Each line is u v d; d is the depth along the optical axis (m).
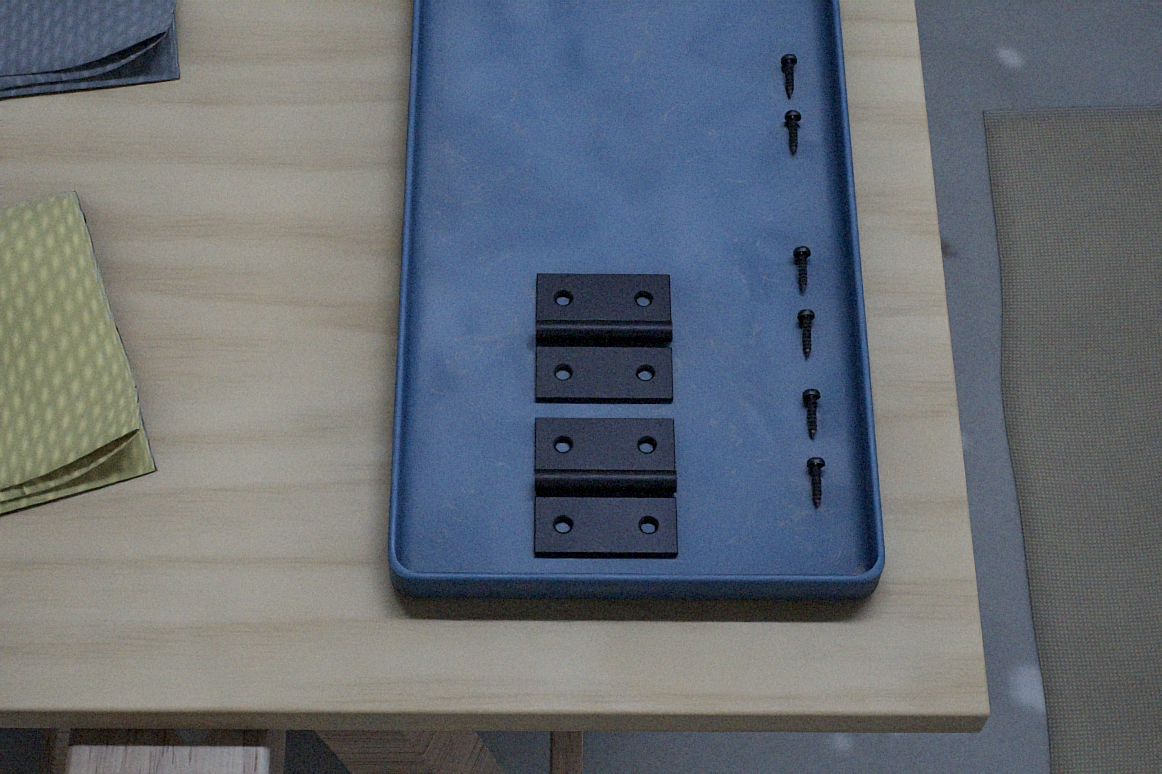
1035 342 1.667
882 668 0.735
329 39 0.870
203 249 0.818
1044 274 1.699
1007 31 1.826
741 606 0.746
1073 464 1.613
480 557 0.751
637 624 0.742
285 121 0.849
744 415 0.781
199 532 0.757
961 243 1.715
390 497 0.744
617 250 0.816
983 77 1.800
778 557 0.752
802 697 0.729
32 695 0.726
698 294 0.807
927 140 0.848
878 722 0.732
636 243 0.818
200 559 0.752
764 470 0.769
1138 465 1.614
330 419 0.781
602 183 0.832
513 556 0.751
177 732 0.739
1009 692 1.522
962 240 1.717
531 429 0.777
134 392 0.774
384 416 0.782
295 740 1.497
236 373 0.790
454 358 0.791
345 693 0.728
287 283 0.810
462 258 0.813
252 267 0.814
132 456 0.771
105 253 0.816
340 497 0.765
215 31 0.871
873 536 0.742
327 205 0.829
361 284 0.811
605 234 0.820
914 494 0.769
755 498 0.764
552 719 0.730
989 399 1.643
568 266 0.812
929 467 0.774
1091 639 1.542
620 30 0.870
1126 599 1.558
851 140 0.848
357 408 0.783
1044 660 1.533
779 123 0.848
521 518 0.758
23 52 0.858
